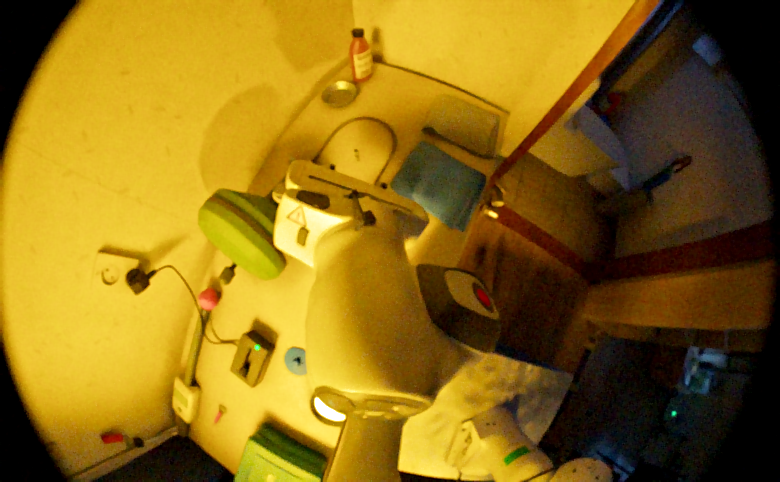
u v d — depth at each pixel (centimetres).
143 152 17.4
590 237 114.7
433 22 34.7
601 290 96.3
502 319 107.5
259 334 38.2
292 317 38.8
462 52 40.1
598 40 16.4
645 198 73.2
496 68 39.7
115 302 18.2
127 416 17.1
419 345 12.0
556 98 37.0
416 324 13.0
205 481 53.3
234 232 24.3
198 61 17.4
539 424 40.7
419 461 40.1
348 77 48.2
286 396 36.1
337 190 24.9
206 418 33.9
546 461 20.7
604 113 127.2
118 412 14.7
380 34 43.6
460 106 44.6
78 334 9.3
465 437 40.2
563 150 101.0
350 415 11.8
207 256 41.2
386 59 52.3
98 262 13.8
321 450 33.9
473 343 14.9
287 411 35.5
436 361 12.4
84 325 10.9
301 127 45.4
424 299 15.0
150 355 27.6
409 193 39.6
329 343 11.1
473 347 15.0
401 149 44.1
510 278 111.0
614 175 98.0
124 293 19.8
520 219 116.4
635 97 82.9
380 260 15.5
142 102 13.1
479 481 88.1
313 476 26.4
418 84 47.6
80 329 9.9
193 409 31.8
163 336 31.7
